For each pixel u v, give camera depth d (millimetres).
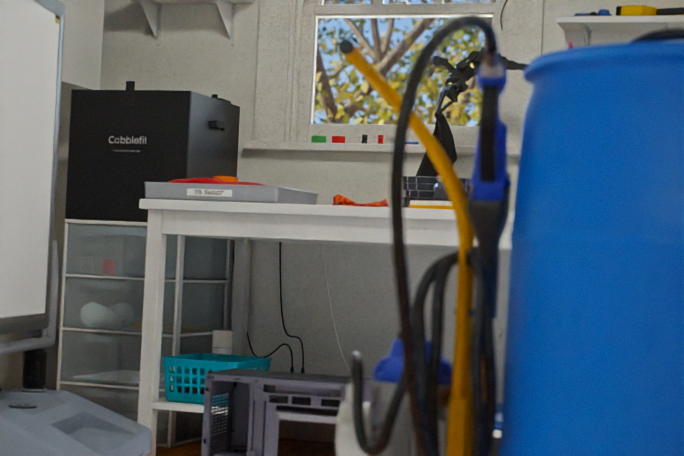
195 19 4979
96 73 4819
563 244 1926
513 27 4619
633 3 4525
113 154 4555
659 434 1830
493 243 2133
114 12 5075
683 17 4329
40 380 3903
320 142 4777
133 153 4534
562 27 4530
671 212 1839
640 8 4389
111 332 4526
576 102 1936
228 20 4904
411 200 4167
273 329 4851
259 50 4882
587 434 1879
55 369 4848
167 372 4175
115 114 4558
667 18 4344
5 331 3607
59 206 5113
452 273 4671
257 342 4867
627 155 1872
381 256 4746
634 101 1875
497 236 2129
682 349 1827
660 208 1845
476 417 1986
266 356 4756
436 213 3891
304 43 4905
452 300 4668
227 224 4101
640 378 1843
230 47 4931
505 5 4655
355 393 2063
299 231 4034
